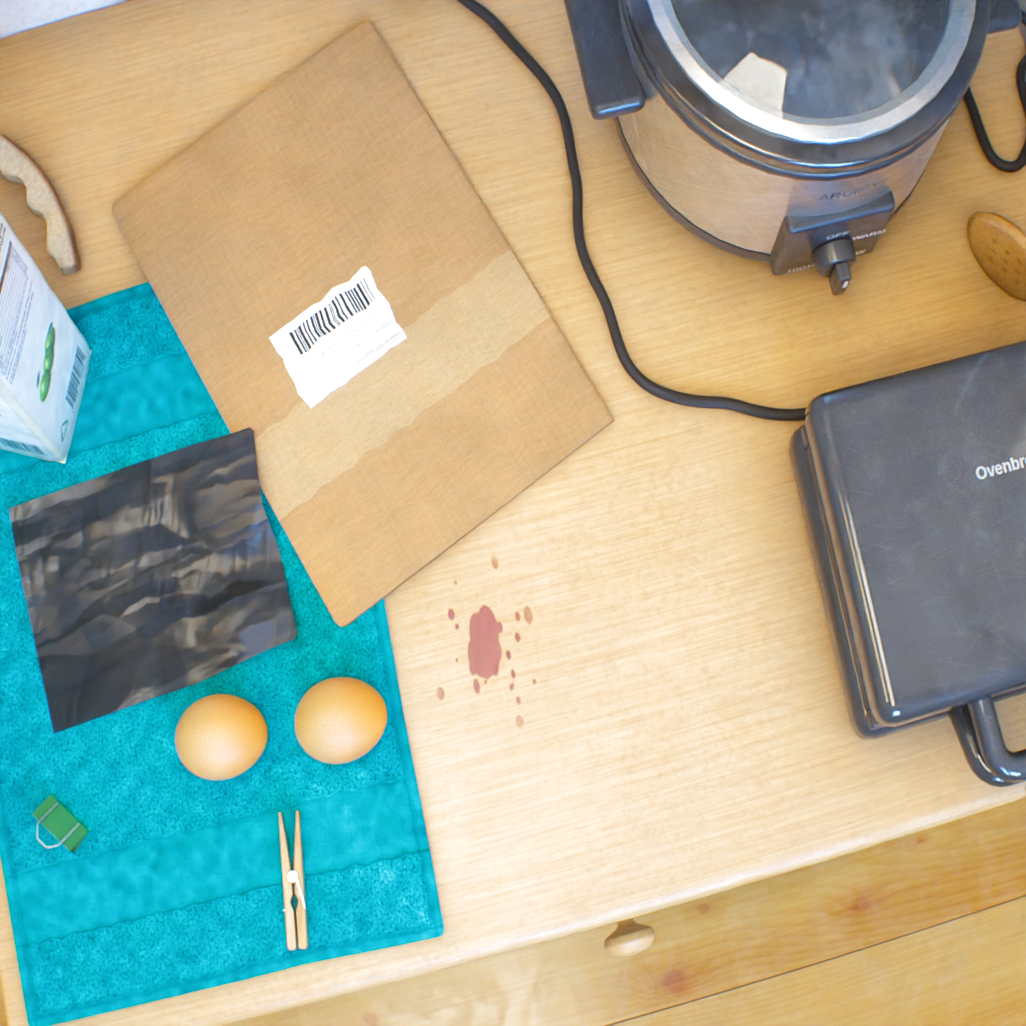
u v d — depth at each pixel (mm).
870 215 991
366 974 987
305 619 1025
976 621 936
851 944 1724
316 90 1096
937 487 951
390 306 1064
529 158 1092
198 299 1062
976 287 1077
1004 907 1732
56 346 979
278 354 1055
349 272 1067
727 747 1016
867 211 989
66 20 1111
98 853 995
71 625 1020
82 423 1049
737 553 1040
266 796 1004
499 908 996
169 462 1042
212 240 1071
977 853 1744
